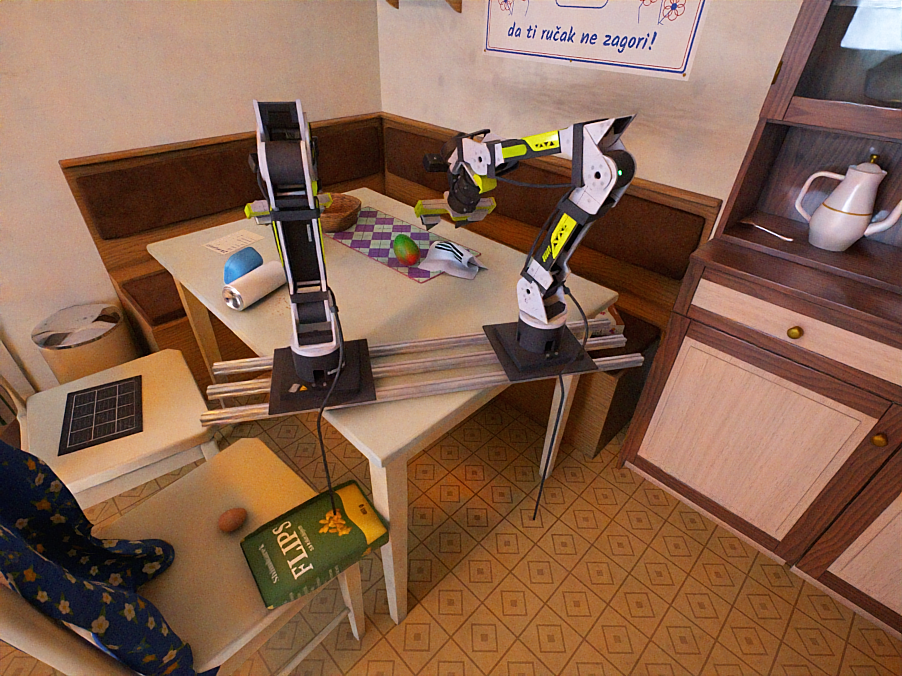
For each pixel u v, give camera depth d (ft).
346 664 3.881
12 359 5.705
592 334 5.157
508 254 4.582
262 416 2.725
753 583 4.522
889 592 3.874
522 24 5.555
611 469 5.572
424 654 3.956
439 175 7.299
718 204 4.725
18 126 4.900
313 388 2.756
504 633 4.104
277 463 3.653
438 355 3.269
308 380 2.805
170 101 5.745
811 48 3.178
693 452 4.667
